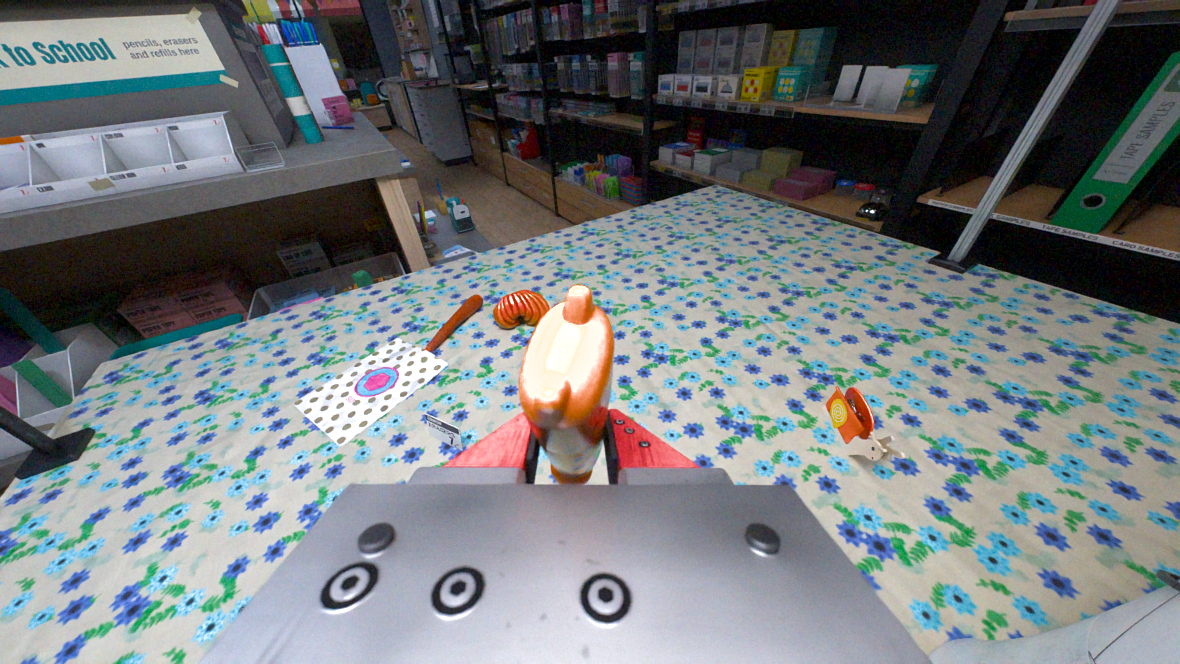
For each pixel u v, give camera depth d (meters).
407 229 0.952
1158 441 0.432
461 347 0.668
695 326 0.665
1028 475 0.412
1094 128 0.942
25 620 0.373
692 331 0.654
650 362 0.600
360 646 0.053
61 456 0.522
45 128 0.760
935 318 0.633
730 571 0.065
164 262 1.099
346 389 0.602
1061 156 1.002
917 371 0.543
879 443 0.403
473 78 4.126
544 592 0.061
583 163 2.906
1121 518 0.372
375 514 0.076
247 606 0.058
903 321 0.633
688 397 0.537
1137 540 0.356
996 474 0.416
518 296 0.668
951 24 1.034
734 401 0.525
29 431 0.506
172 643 0.349
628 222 1.062
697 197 1.180
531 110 2.975
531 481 0.117
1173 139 0.695
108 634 0.358
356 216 1.282
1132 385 0.496
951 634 0.313
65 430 0.578
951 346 0.578
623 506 0.079
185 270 1.131
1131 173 0.745
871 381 0.535
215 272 1.092
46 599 0.387
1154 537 0.357
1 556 0.427
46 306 1.025
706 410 0.516
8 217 0.622
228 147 0.807
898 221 1.103
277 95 1.169
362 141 0.952
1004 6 0.801
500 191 3.924
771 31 1.374
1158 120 0.701
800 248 0.864
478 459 0.111
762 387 0.541
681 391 0.547
